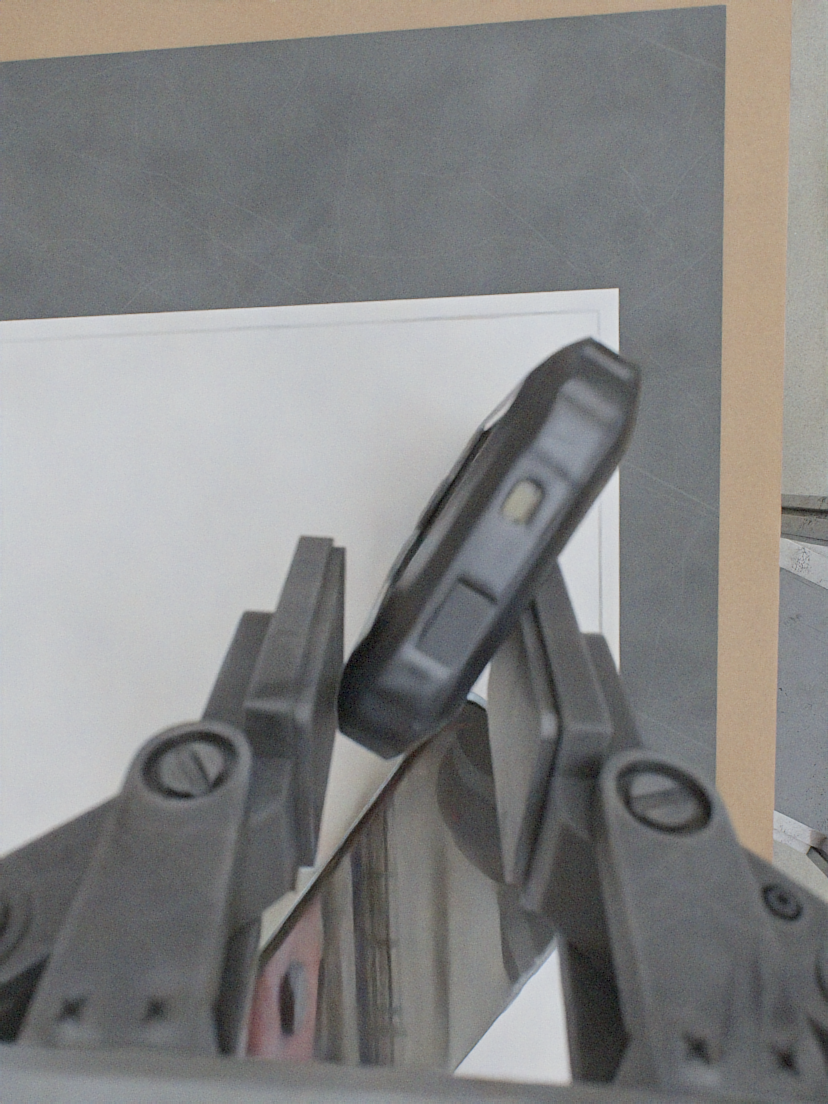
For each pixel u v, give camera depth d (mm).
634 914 57
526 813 81
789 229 1018
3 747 230
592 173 200
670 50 196
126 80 206
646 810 68
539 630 89
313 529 216
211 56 204
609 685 90
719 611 214
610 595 212
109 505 219
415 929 217
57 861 65
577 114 199
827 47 989
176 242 210
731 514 211
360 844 215
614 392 81
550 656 82
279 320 209
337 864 216
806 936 62
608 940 72
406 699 84
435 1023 219
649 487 209
